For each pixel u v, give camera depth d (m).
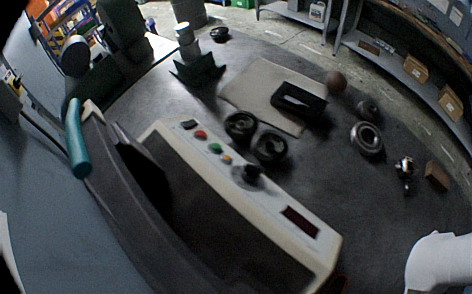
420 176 0.347
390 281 0.255
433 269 0.175
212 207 0.247
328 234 0.259
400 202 0.329
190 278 0.097
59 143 0.320
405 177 0.332
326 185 0.366
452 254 0.141
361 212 0.334
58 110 0.435
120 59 0.758
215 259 0.217
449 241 0.176
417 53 1.358
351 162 0.382
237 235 0.229
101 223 0.330
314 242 0.235
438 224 0.282
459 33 0.597
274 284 0.154
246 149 0.412
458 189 0.304
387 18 1.355
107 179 0.129
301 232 0.243
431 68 1.309
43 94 0.338
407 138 0.395
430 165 0.331
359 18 1.658
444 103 1.183
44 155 0.242
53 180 0.239
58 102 0.463
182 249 0.117
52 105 0.394
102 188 0.125
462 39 0.607
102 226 0.325
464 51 0.670
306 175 0.378
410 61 1.318
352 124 0.422
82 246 0.210
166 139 0.302
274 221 0.242
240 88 0.488
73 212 0.252
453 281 0.103
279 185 0.374
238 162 0.320
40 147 0.236
